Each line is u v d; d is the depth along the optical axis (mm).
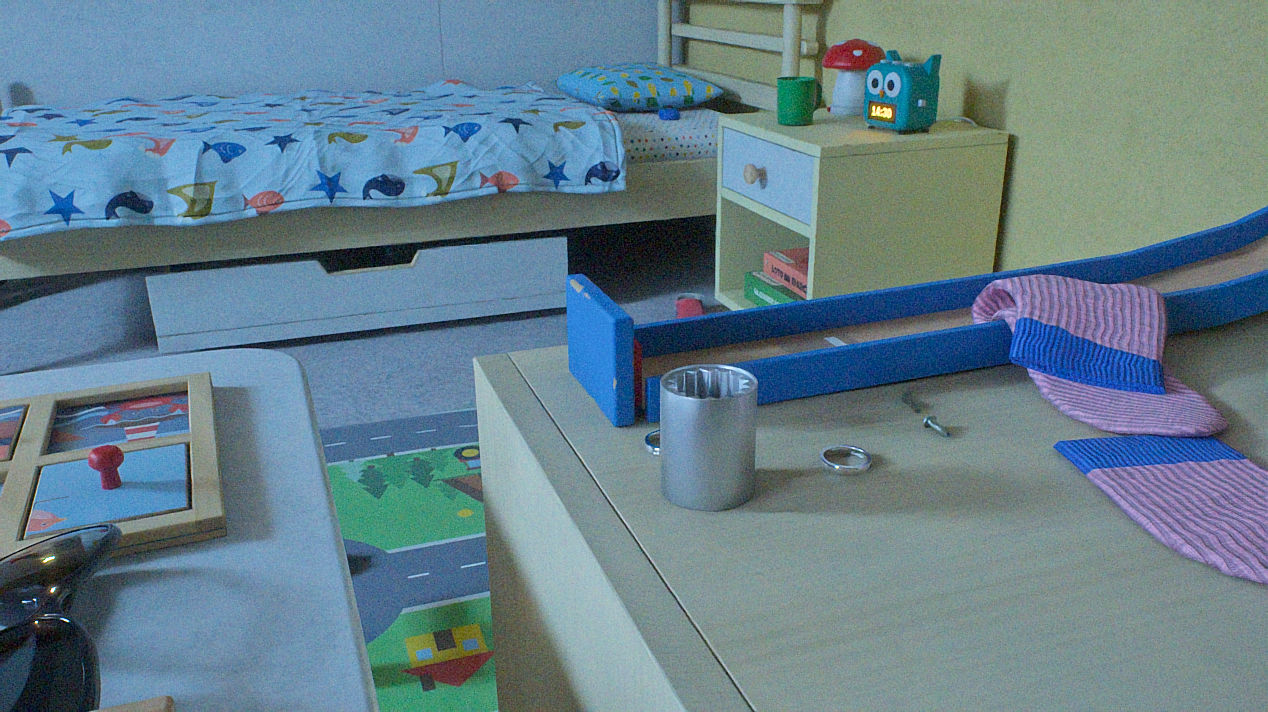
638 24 2871
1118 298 515
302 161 1917
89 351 2051
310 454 510
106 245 1876
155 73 2522
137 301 2352
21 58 2422
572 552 383
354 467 1552
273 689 345
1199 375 503
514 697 554
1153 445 422
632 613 325
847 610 325
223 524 435
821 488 400
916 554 355
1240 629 314
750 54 2554
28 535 421
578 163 2083
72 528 426
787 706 284
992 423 454
